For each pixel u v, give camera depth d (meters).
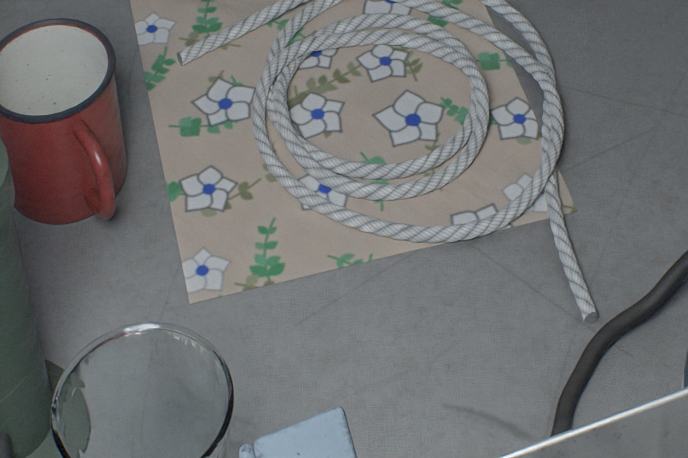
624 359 0.867
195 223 0.949
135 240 0.943
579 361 0.855
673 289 0.869
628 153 0.979
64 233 0.949
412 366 0.869
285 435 0.356
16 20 1.092
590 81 1.026
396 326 0.889
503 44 1.042
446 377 0.863
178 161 0.987
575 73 1.032
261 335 0.888
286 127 0.979
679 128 0.993
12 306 0.763
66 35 0.961
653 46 1.048
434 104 1.015
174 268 0.926
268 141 0.983
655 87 1.020
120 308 0.906
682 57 1.040
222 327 0.893
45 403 0.820
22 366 0.787
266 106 1.009
